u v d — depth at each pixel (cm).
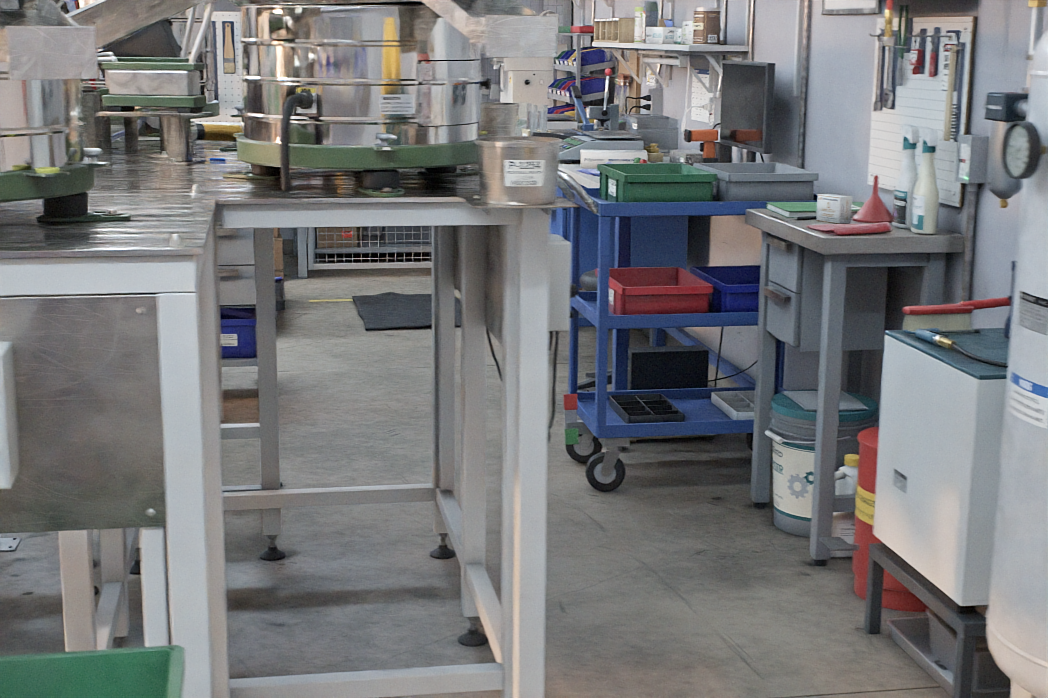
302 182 273.3
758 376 444.2
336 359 652.1
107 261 189.0
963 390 305.1
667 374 522.1
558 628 359.8
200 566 199.3
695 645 350.4
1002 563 263.2
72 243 193.3
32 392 190.8
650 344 676.1
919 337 332.3
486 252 329.1
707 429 462.4
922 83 404.0
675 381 523.1
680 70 643.1
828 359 390.4
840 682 331.0
